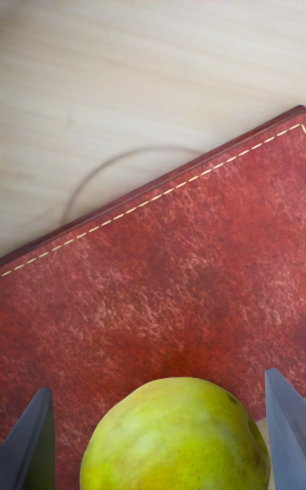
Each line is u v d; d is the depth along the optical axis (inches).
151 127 12.14
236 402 12.65
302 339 13.49
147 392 12.42
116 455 12.03
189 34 11.70
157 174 12.42
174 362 13.39
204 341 13.30
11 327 12.83
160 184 12.23
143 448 11.88
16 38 11.47
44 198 12.37
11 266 12.45
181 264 12.74
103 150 12.19
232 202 12.45
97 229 12.37
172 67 11.85
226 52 11.85
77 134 12.06
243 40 11.81
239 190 12.39
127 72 11.80
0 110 11.82
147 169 12.38
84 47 11.61
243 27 11.74
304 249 12.88
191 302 13.01
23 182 12.25
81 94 11.85
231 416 12.28
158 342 13.21
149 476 11.79
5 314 12.73
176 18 11.60
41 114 11.90
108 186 12.41
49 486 8.90
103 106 11.95
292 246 12.83
